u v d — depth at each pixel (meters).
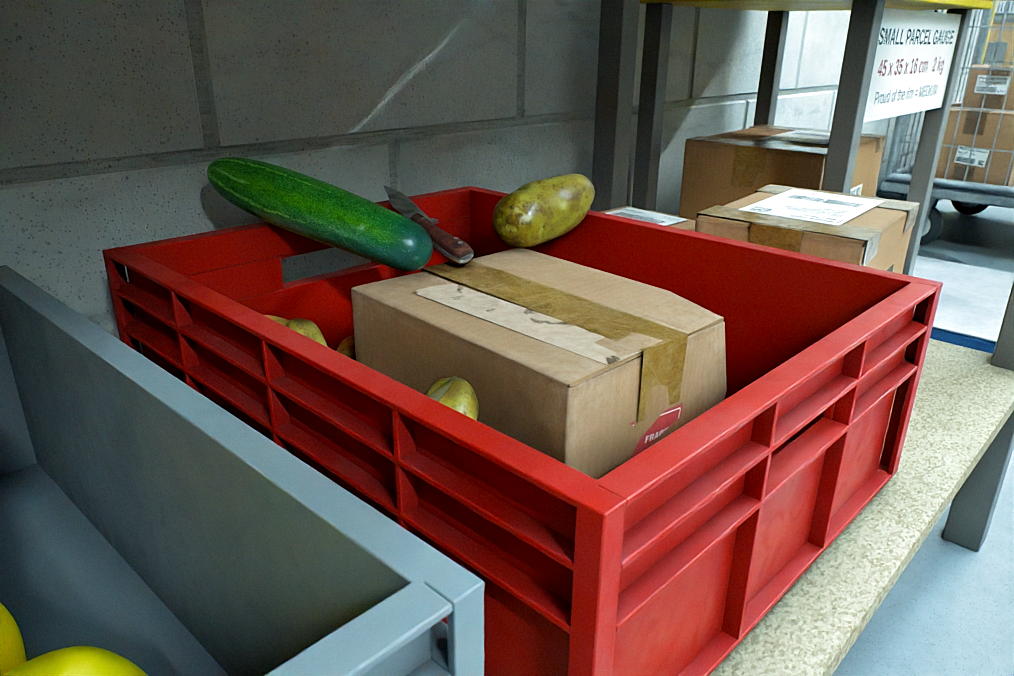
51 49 0.618
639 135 1.174
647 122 1.158
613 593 0.298
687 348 0.520
